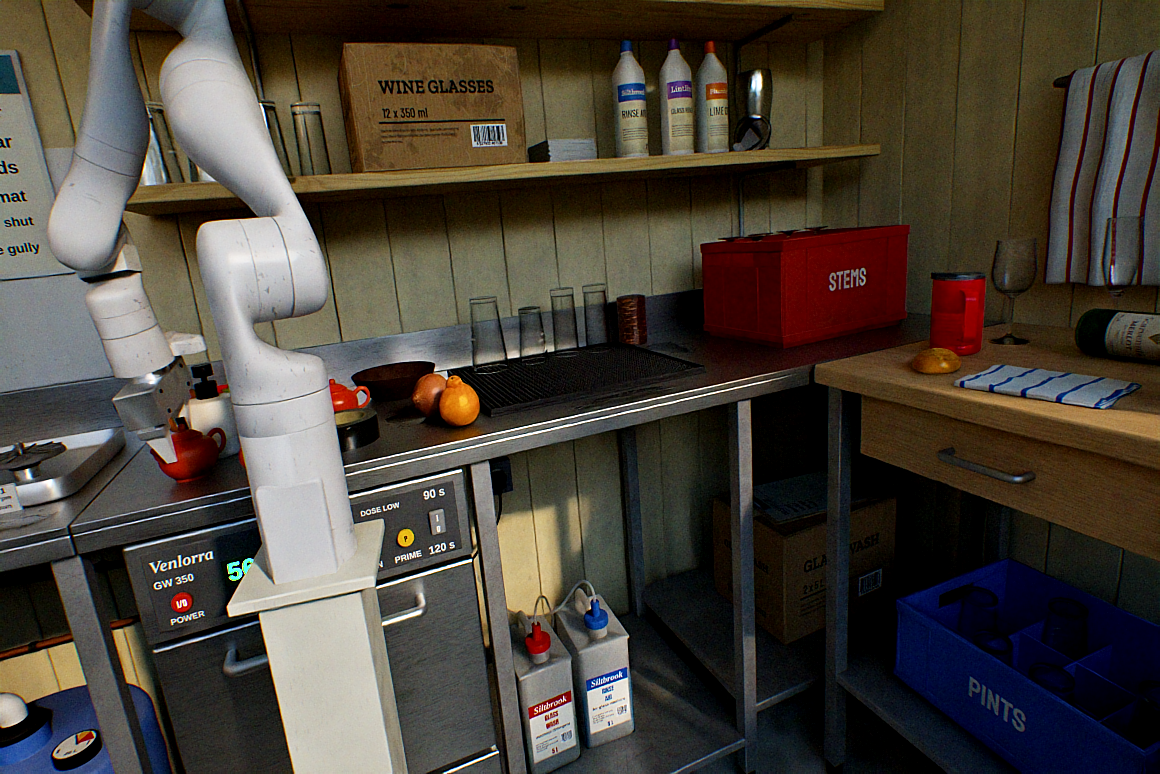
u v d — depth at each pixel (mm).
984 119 1428
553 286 1635
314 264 589
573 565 1813
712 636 1624
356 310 1456
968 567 1593
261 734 952
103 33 703
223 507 869
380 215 1440
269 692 945
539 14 1333
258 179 622
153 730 1136
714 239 1801
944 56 1491
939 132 1534
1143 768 883
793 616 1556
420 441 1002
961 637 1143
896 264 1492
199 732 916
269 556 612
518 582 1752
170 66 636
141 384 850
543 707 1314
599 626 1364
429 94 1186
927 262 1621
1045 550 1457
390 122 1167
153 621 865
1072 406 860
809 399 2053
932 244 1600
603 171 1344
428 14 1268
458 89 1205
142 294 835
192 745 915
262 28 1253
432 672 1045
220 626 913
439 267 1513
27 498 879
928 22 1515
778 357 1324
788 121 1827
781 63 1783
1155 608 1266
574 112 1574
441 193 1443
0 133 1152
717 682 1743
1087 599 1226
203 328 1343
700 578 1892
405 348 1500
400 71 1159
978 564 1623
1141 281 1136
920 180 1602
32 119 1166
